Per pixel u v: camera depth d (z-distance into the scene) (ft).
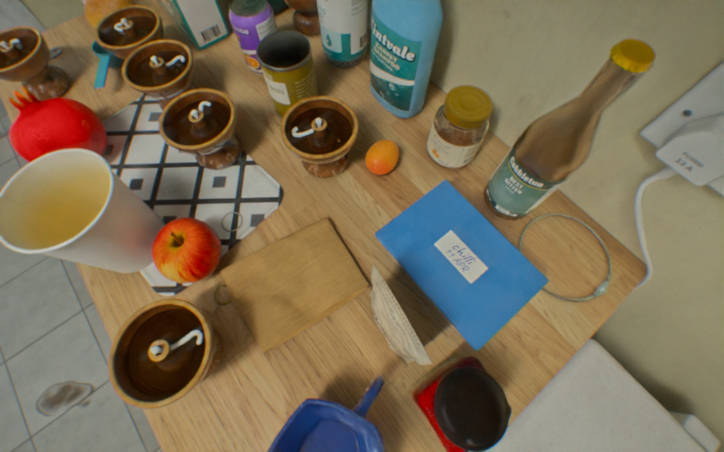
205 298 1.408
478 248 1.303
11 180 1.124
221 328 1.360
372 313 1.382
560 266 1.456
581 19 1.102
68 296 4.369
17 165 5.189
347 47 1.769
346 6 1.561
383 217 1.553
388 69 1.547
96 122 1.538
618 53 0.823
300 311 1.378
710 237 1.178
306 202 1.585
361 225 1.537
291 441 1.097
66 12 4.687
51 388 3.935
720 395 1.543
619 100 1.156
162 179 1.631
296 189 1.613
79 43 2.030
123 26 1.677
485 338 1.171
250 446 1.197
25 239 1.132
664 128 0.995
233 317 1.377
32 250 1.023
